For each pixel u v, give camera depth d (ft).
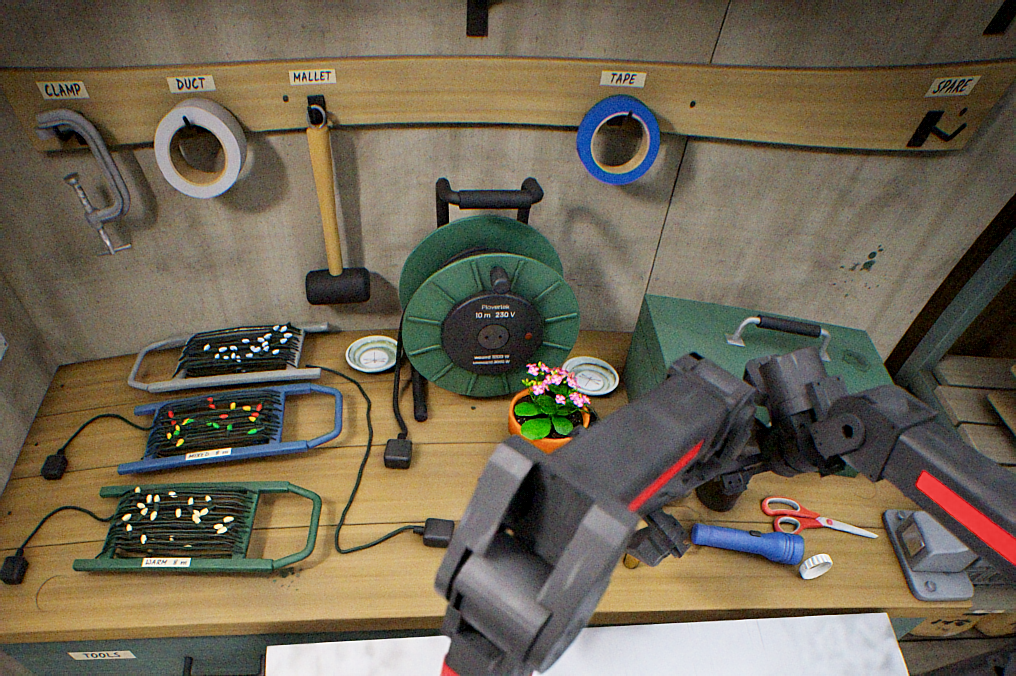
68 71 2.039
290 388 3.054
